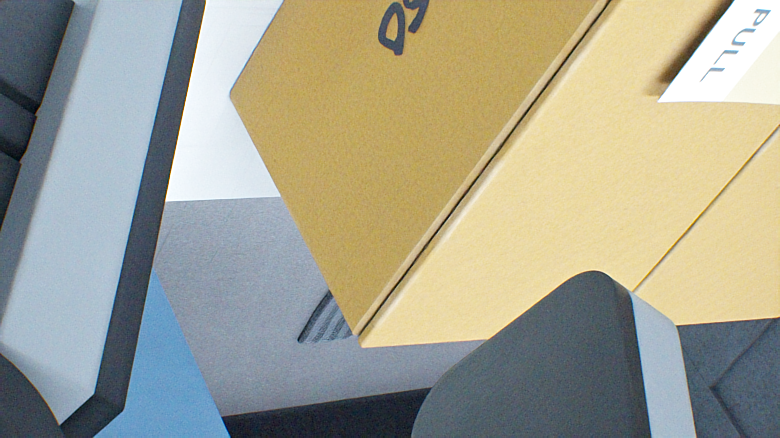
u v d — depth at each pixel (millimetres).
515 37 287
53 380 64
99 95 78
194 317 2177
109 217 73
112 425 1604
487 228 308
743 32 287
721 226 357
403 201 313
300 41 341
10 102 79
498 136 291
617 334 102
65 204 71
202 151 378
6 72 80
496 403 110
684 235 354
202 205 1972
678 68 292
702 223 351
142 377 1668
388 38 317
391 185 316
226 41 350
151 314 1739
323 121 335
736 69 298
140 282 71
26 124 79
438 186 305
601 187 316
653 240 347
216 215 2004
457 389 115
